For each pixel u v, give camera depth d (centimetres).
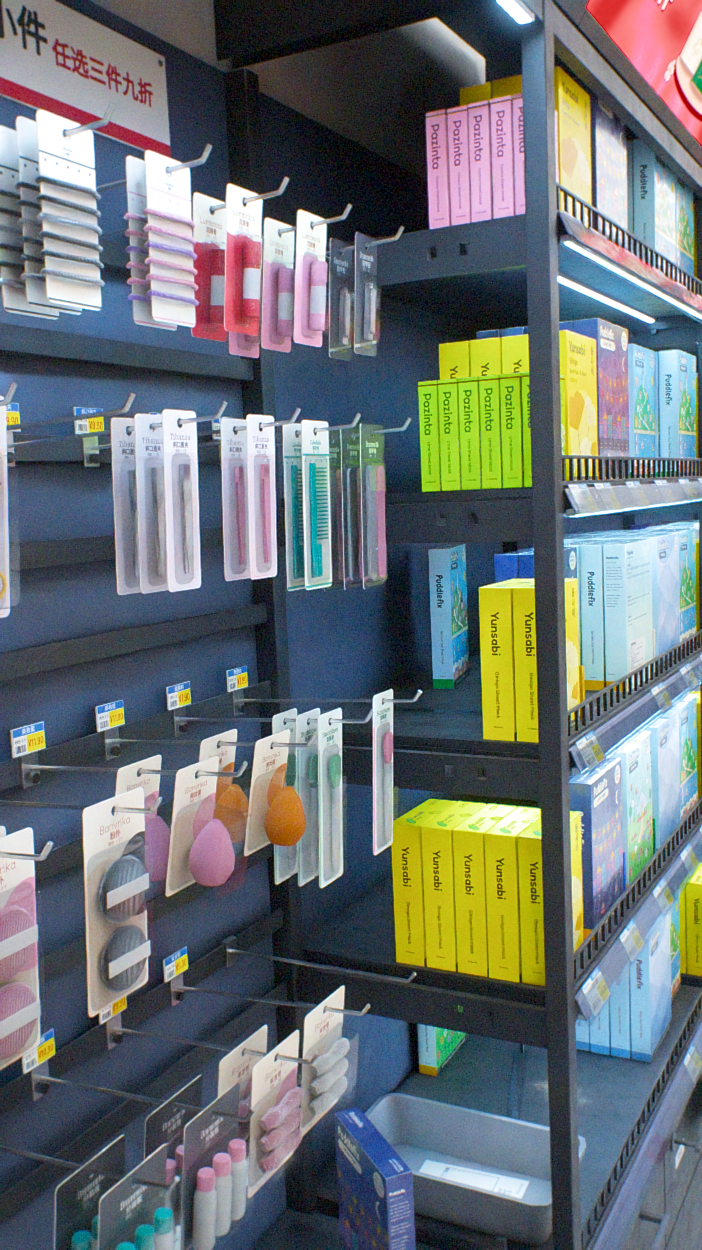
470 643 211.5
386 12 128.5
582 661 169.0
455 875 143.2
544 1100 180.2
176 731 129.1
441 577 173.6
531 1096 181.5
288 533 117.5
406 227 184.7
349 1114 138.5
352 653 170.8
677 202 188.9
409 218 185.6
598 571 166.1
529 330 125.7
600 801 154.3
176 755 132.9
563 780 131.1
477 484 135.5
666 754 188.2
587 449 146.5
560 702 129.7
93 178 86.1
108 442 118.5
